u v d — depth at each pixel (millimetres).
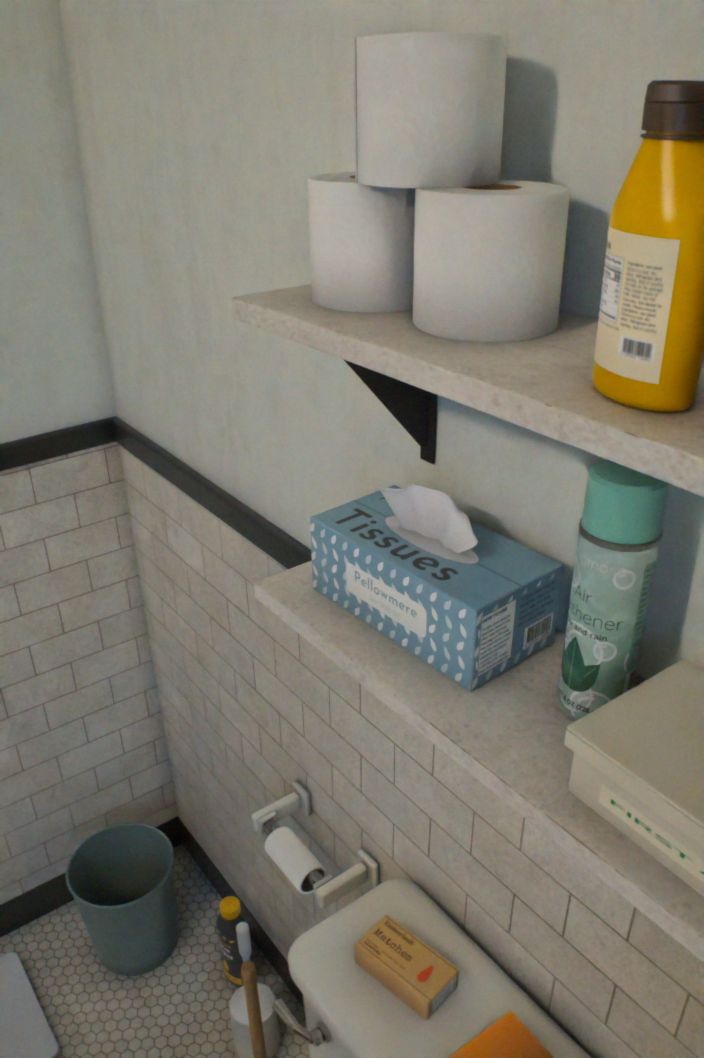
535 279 584
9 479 1553
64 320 1513
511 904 999
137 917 1751
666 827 541
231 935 1745
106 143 1317
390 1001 993
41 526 1627
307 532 1155
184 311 1263
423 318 621
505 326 594
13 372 1492
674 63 547
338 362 974
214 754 1748
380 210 645
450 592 705
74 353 1548
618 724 589
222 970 1869
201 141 1076
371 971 1019
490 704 706
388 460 951
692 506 643
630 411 470
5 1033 1709
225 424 1263
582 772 597
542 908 948
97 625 1789
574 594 647
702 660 677
